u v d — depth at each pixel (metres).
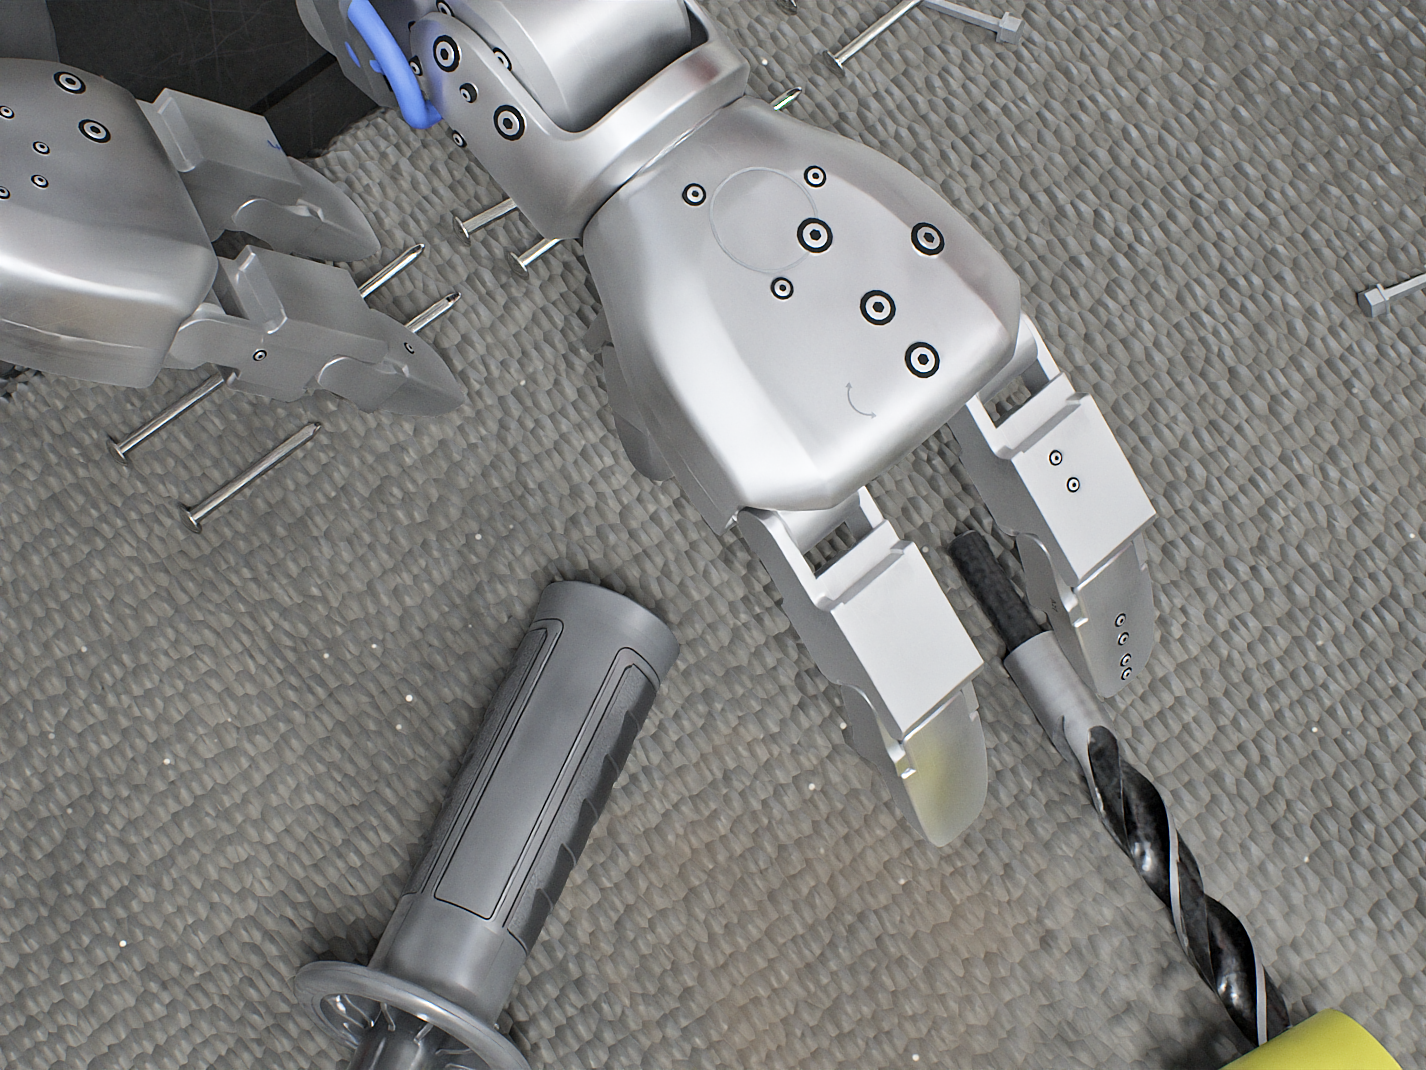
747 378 0.816
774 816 0.976
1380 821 0.974
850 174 0.836
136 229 0.883
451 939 0.917
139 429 1.013
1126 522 0.860
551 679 0.948
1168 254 1.034
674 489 1.011
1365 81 1.053
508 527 1.007
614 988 0.961
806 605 0.830
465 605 1.000
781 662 0.992
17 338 0.873
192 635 0.998
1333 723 0.984
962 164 1.046
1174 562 1.001
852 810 0.977
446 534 1.008
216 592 1.003
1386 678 0.988
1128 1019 0.956
